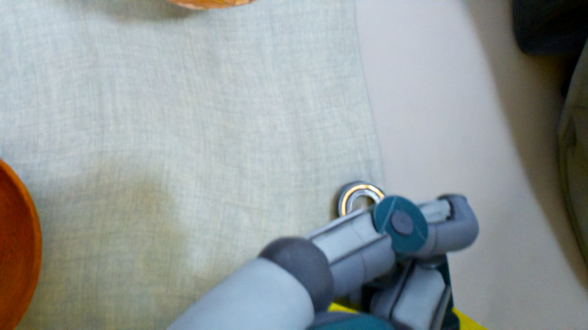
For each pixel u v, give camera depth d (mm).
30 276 332
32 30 397
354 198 372
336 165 382
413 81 392
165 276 372
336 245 177
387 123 388
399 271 191
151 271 373
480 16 399
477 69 393
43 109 389
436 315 176
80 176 382
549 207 379
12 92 391
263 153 384
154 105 389
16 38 396
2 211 365
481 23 398
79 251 375
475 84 392
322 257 171
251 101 389
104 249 375
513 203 380
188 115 388
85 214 378
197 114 388
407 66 394
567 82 376
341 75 391
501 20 398
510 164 384
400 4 400
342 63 393
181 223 377
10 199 358
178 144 385
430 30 397
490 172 383
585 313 369
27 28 397
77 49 395
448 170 383
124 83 391
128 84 391
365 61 394
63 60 394
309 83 391
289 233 376
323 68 392
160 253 374
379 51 395
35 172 382
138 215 378
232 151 384
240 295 158
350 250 175
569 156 367
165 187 381
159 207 379
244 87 391
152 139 386
